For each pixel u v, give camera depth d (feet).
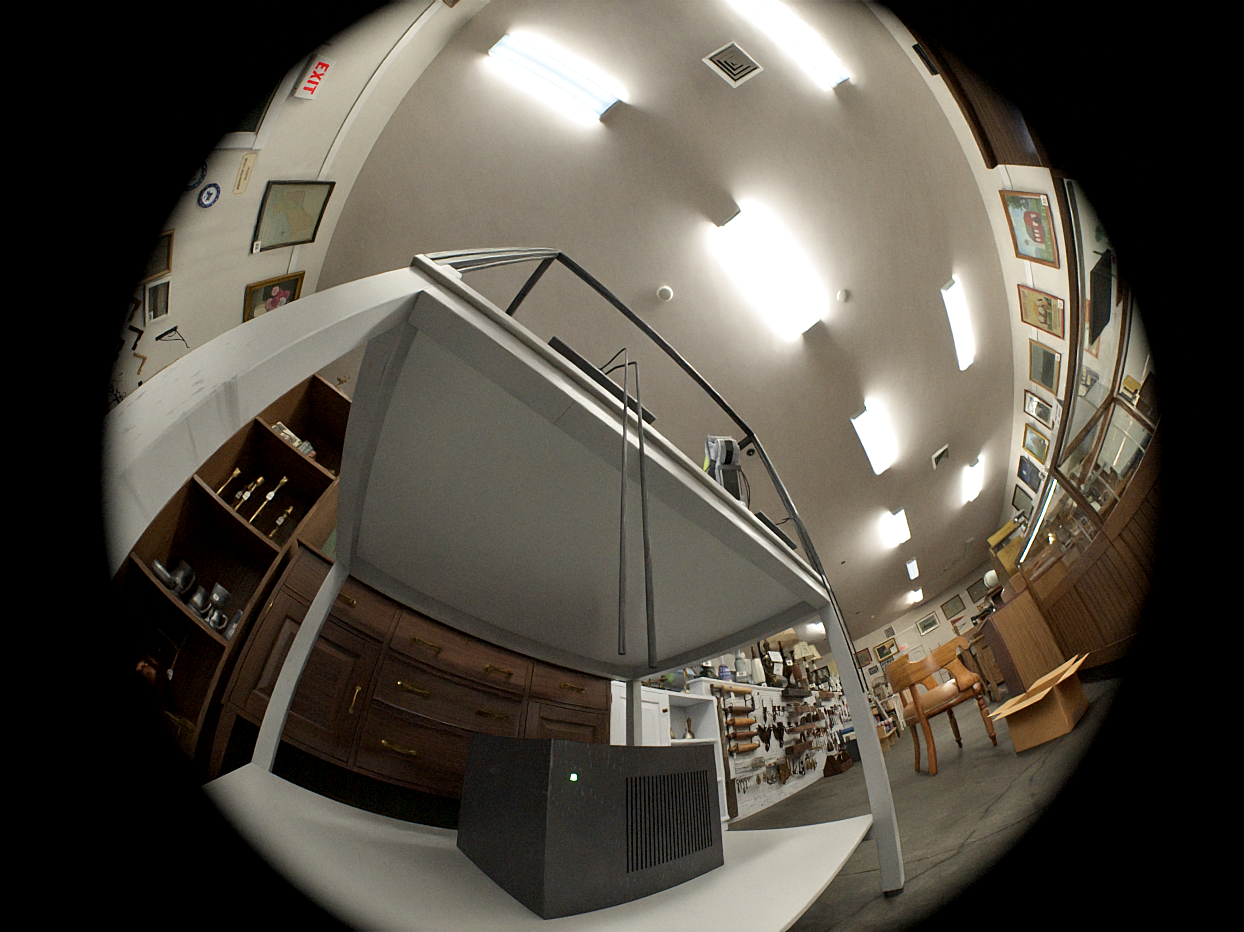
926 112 2.728
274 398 0.446
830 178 5.223
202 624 0.958
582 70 3.613
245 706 0.927
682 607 2.664
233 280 2.830
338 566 2.083
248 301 3.695
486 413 1.423
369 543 2.137
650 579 0.559
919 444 10.935
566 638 3.145
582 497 1.782
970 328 7.249
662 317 8.252
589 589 2.435
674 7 2.128
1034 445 8.342
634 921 0.484
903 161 4.232
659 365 9.198
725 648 3.102
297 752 1.478
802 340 8.511
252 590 2.086
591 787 1.089
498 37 2.498
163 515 0.898
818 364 8.988
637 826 1.034
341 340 0.620
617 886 0.711
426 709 2.292
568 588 2.429
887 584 19.450
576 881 0.663
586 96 4.063
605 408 1.390
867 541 15.361
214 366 0.245
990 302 6.342
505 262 1.798
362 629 2.301
